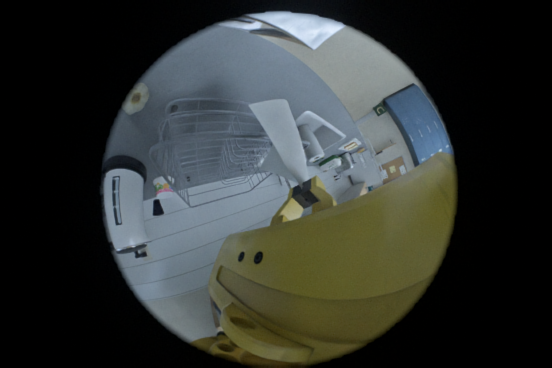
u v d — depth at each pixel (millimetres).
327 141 680
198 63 52
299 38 75
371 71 505
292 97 206
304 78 151
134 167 104
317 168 1211
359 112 1643
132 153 85
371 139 1917
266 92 171
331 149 780
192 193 444
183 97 93
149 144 116
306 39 77
